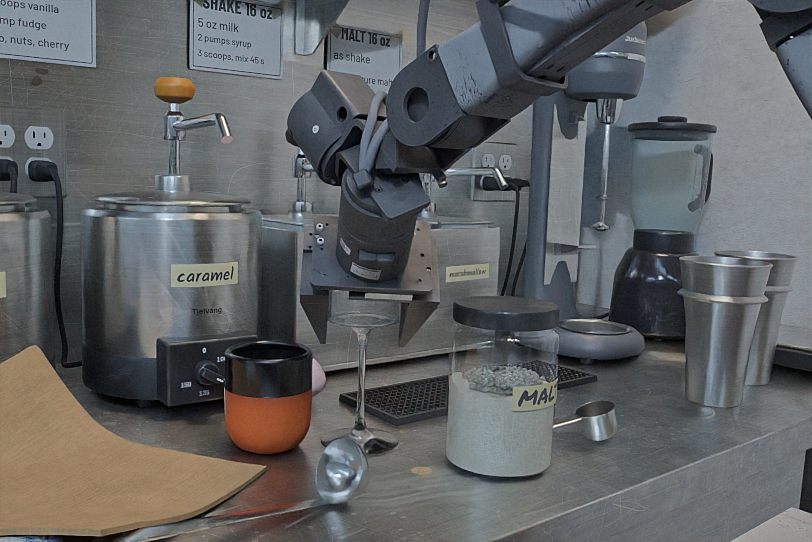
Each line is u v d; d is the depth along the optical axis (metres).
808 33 0.357
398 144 0.554
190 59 1.081
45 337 0.768
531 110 1.534
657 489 0.696
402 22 1.310
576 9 0.437
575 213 1.232
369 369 1.041
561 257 1.224
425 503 0.622
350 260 0.624
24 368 0.696
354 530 0.570
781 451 0.851
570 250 1.183
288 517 0.587
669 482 0.708
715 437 0.809
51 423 0.693
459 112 0.502
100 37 1.007
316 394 0.876
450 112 0.507
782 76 1.320
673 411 0.898
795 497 0.920
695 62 1.448
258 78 1.156
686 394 0.951
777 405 0.936
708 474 0.752
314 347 0.973
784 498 0.900
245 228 0.853
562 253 1.196
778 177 1.336
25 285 0.730
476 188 1.458
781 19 0.363
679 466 0.722
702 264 0.896
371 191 0.561
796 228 1.316
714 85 1.420
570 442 0.779
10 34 0.934
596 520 0.642
